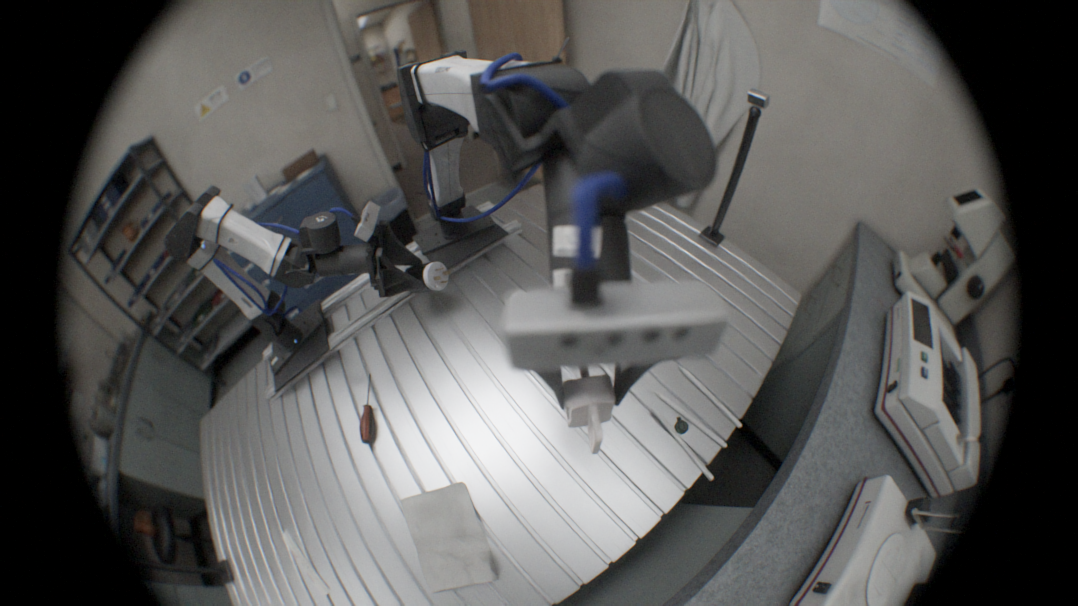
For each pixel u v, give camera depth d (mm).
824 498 186
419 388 481
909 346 188
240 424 425
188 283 874
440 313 581
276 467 372
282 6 465
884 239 448
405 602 246
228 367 1442
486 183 2435
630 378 198
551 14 843
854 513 136
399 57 3708
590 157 126
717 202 1052
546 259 647
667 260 616
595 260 93
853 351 294
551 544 313
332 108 1147
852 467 192
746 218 965
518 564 304
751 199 895
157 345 745
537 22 931
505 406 451
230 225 260
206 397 1115
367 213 392
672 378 450
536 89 135
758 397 820
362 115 1304
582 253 86
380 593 251
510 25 1055
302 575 240
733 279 566
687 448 368
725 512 311
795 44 362
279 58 699
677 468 359
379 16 2928
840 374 279
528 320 99
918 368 156
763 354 455
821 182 591
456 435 426
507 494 364
